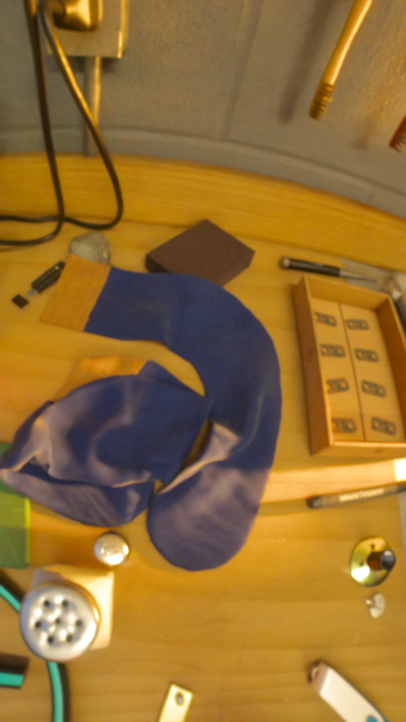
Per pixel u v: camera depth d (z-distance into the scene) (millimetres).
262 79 267
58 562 212
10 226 383
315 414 293
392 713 183
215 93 285
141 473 245
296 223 404
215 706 172
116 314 333
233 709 172
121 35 207
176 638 194
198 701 172
